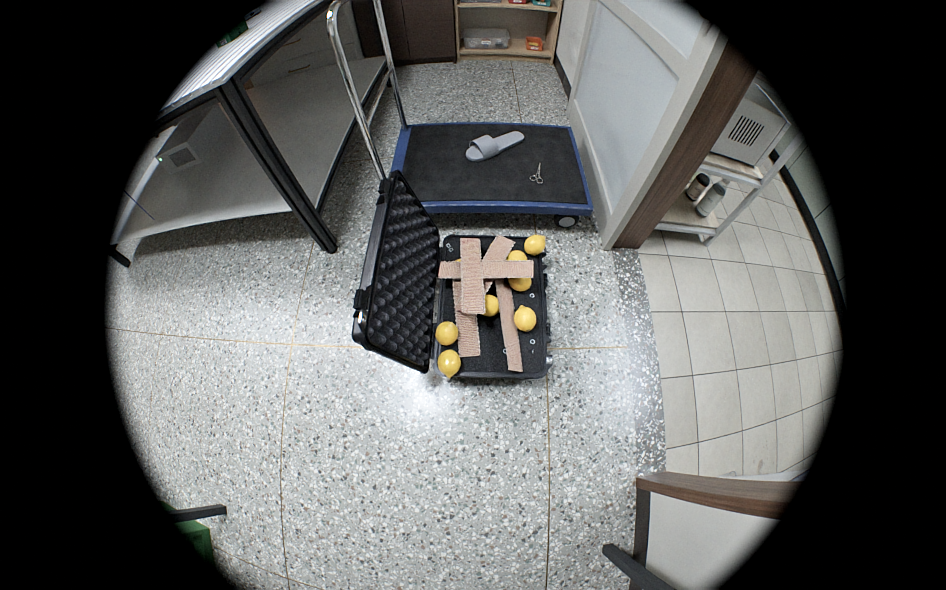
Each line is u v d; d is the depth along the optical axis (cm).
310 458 89.2
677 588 47.4
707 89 47.7
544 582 74.1
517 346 88.6
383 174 93.0
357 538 79.8
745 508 36.9
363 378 99.4
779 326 103.4
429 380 99.2
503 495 85.9
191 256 119.7
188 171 112.7
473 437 92.7
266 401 95.7
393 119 147.2
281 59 137.6
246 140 60.1
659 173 77.2
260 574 70.0
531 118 146.0
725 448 86.8
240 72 45.7
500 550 79.2
